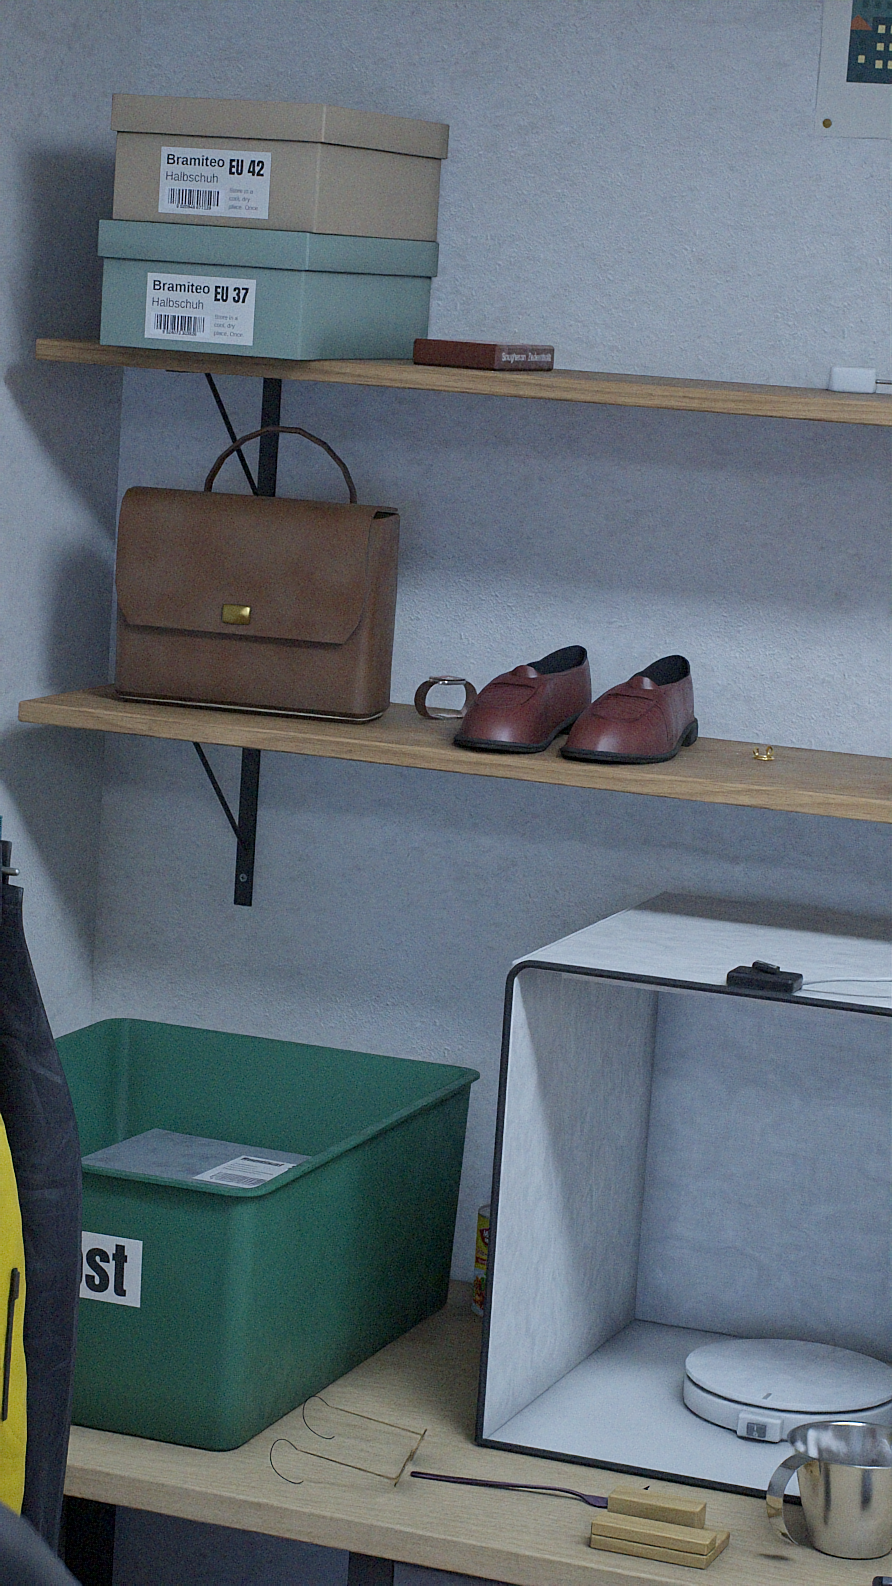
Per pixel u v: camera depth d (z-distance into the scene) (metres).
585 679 3.538
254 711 3.522
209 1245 3.125
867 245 3.467
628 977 3.114
